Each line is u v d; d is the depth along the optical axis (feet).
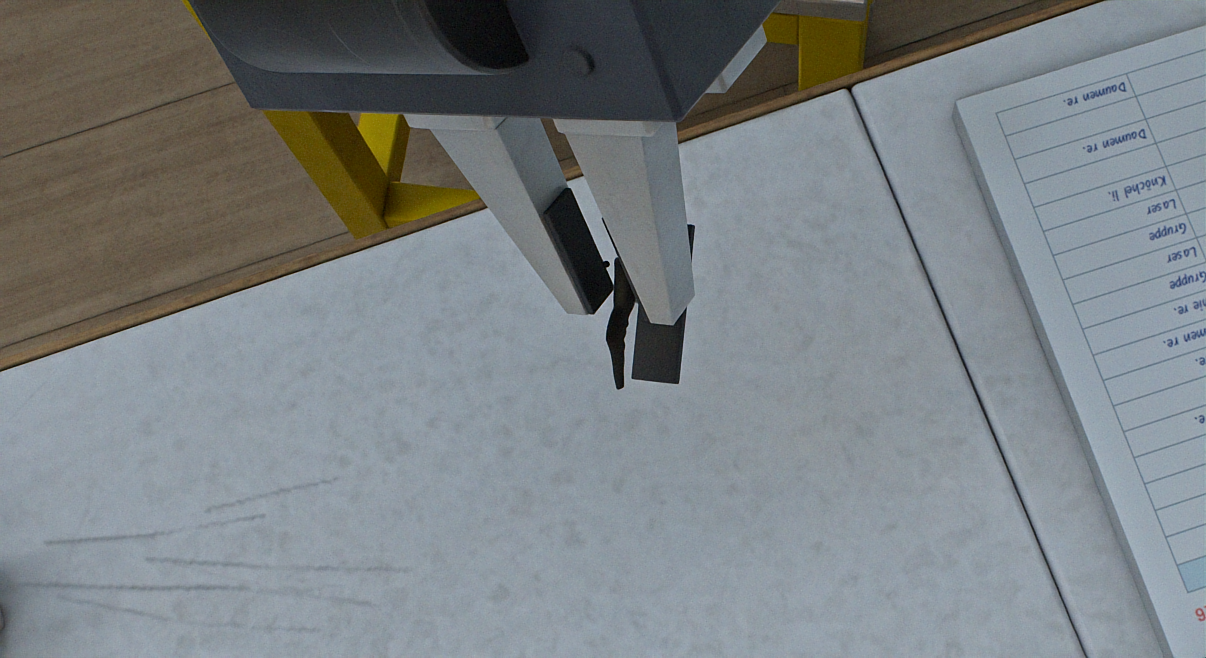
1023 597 1.579
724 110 4.405
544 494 1.610
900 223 1.693
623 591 1.582
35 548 1.596
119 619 1.575
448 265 1.679
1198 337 1.617
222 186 4.346
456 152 1.148
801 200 1.699
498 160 1.132
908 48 4.458
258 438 1.627
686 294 1.194
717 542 1.595
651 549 1.594
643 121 1.019
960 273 1.675
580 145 1.077
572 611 1.576
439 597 1.581
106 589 1.584
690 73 0.914
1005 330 1.657
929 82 1.738
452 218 1.700
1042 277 1.635
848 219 1.693
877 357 1.650
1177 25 1.756
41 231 4.310
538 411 1.634
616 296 1.216
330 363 1.649
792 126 1.723
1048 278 1.635
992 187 1.663
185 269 4.278
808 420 1.631
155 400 1.639
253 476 1.616
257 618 1.575
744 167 1.710
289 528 1.601
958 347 1.660
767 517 1.602
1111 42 1.751
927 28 4.475
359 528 1.600
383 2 0.859
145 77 4.438
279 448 1.624
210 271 4.277
